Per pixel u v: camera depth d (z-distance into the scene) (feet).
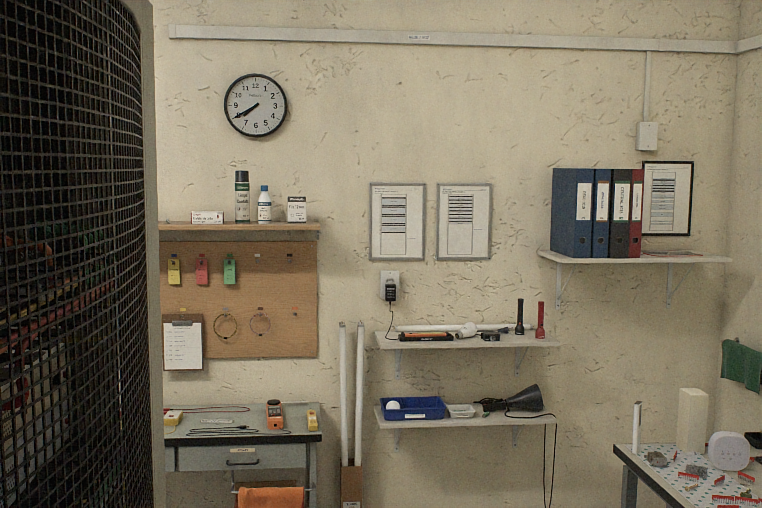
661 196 10.406
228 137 9.707
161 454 2.518
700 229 10.548
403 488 10.537
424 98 9.916
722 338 10.710
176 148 9.654
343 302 10.128
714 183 10.489
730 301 10.506
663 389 10.779
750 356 9.612
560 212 9.861
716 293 10.690
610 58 10.118
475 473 10.625
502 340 9.730
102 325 1.463
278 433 9.026
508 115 10.063
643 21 10.106
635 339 10.641
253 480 10.291
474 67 9.937
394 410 9.656
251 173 9.793
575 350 10.564
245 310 9.947
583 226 9.365
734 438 7.789
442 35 9.778
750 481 7.524
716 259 9.579
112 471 1.531
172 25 9.401
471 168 10.095
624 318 10.585
